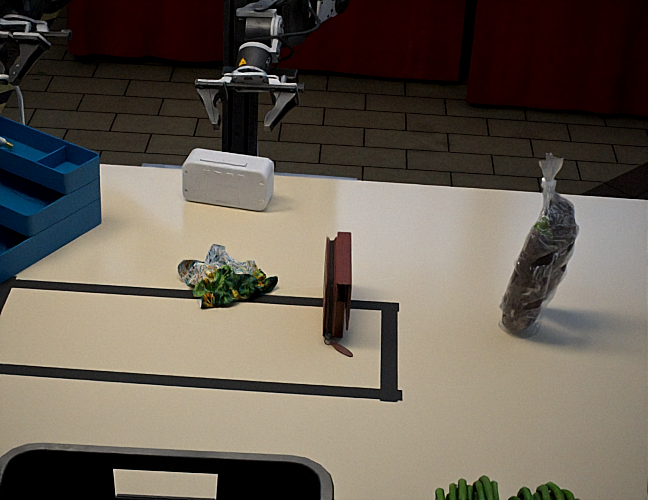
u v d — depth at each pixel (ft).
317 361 5.654
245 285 6.006
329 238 5.994
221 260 6.234
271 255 6.352
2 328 5.735
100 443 5.127
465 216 6.759
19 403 5.306
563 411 5.443
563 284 6.263
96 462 3.777
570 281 6.288
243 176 6.592
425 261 6.375
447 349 5.774
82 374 5.490
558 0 13.015
